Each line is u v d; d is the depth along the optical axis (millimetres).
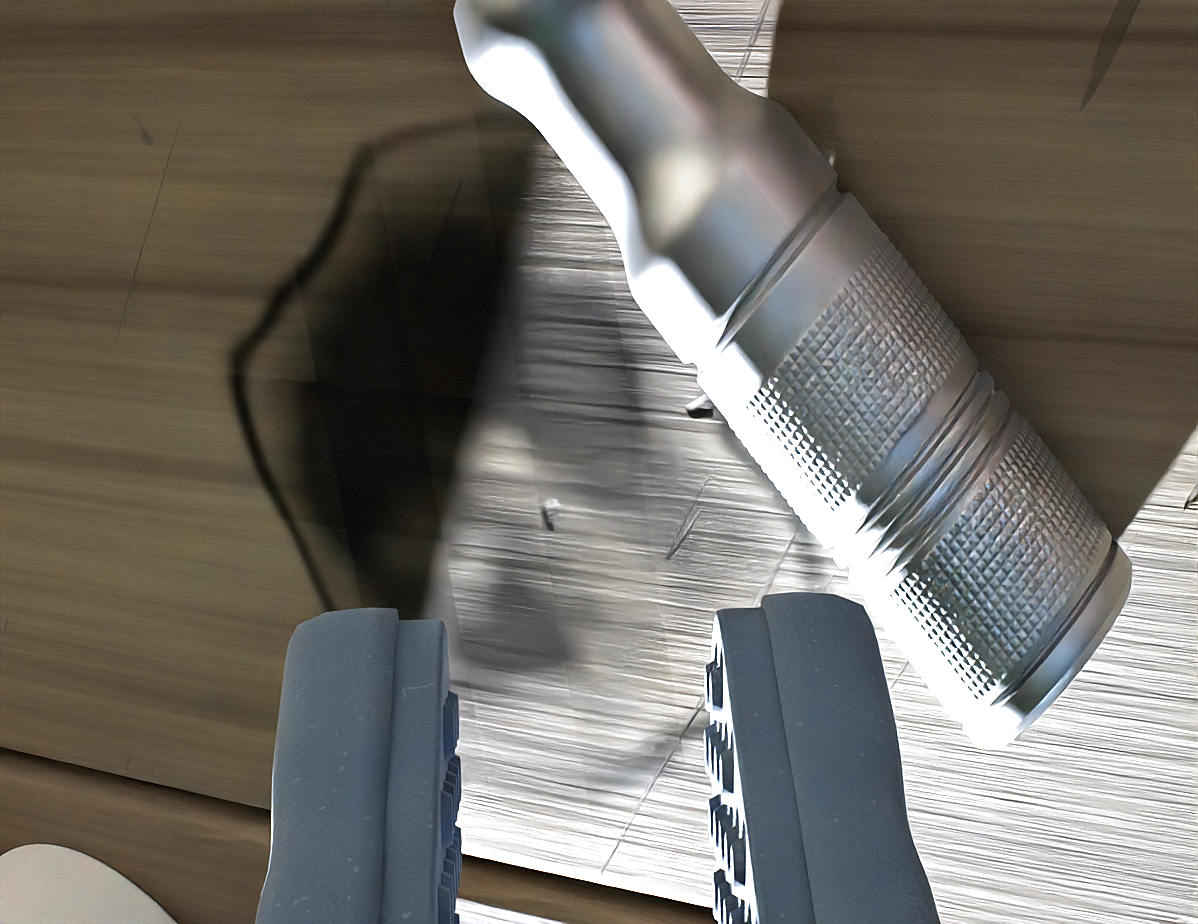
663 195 281
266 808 401
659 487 330
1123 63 272
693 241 279
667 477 328
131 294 369
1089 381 290
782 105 297
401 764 151
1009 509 278
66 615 407
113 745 414
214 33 340
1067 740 312
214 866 412
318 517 366
